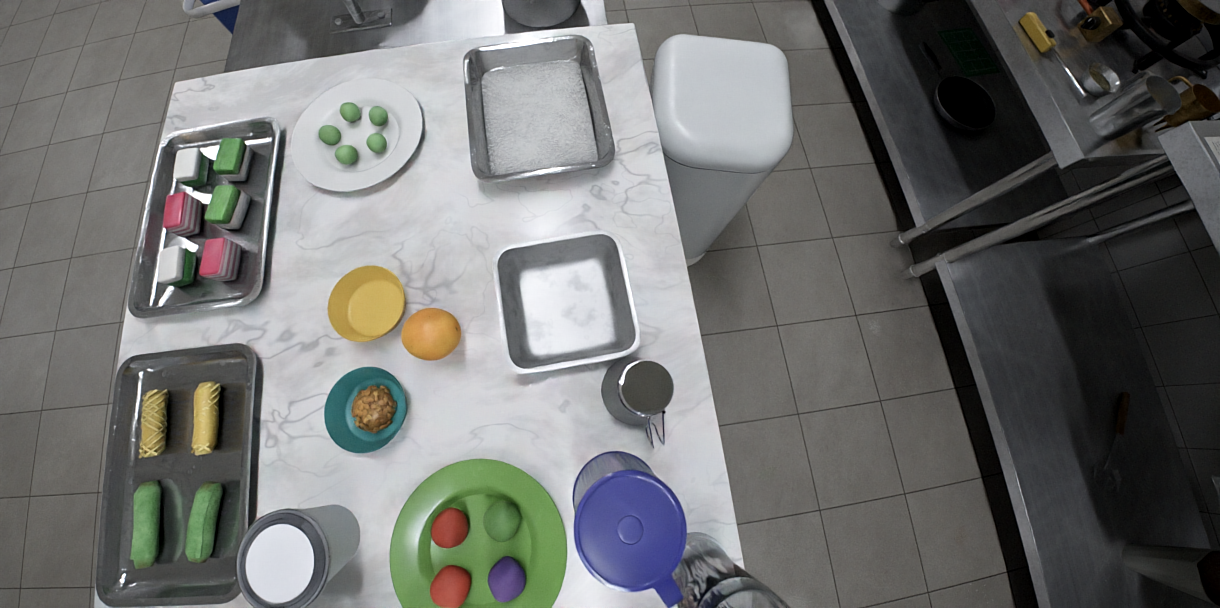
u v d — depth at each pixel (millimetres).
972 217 1295
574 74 613
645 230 554
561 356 499
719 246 1451
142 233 526
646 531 330
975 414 1296
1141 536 1007
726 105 778
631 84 620
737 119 769
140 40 1725
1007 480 1084
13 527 1166
